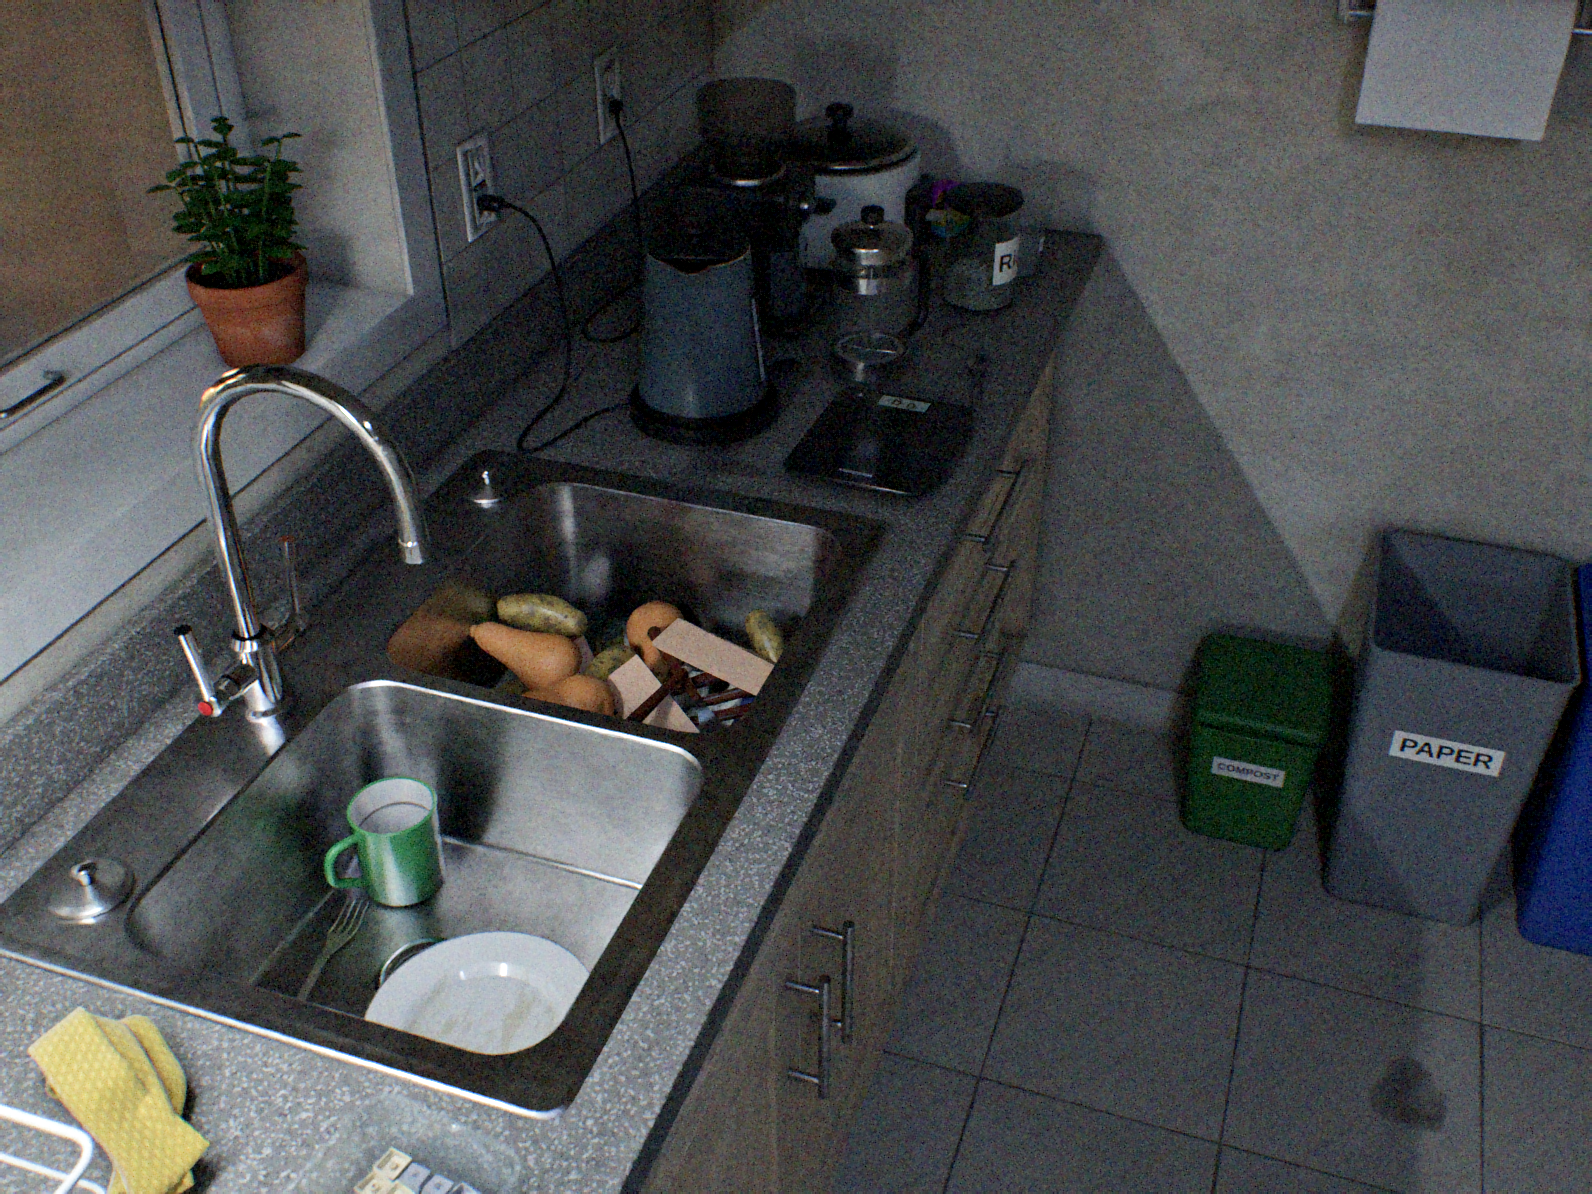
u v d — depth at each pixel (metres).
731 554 1.757
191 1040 1.141
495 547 1.719
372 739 1.511
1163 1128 2.154
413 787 1.492
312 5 1.596
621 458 1.834
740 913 1.242
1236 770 2.513
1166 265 2.379
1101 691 2.836
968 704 2.214
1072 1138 2.140
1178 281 2.386
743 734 1.418
